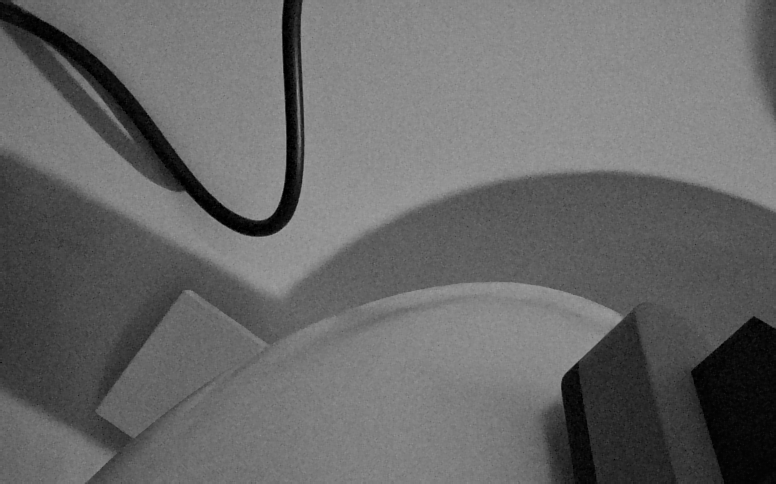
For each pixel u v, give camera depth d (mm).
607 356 76
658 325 78
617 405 72
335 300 437
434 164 439
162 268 434
